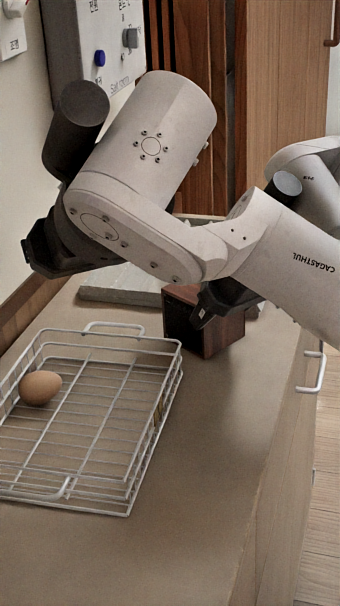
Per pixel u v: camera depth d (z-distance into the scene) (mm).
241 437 870
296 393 1116
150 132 492
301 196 789
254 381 968
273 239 502
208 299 927
